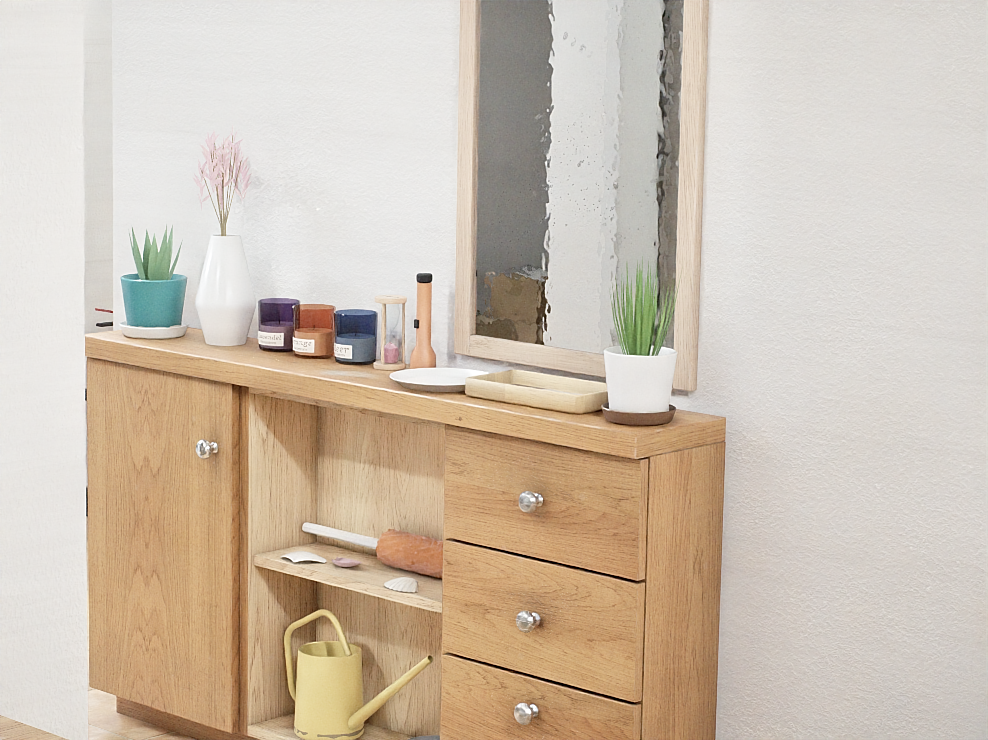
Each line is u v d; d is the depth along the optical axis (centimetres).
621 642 374.7
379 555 425.6
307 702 429.7
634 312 374.5
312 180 441.5
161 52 465.8
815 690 378.0
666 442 372.1
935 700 363.4
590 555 377.1
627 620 373.4
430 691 429.6
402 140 425.4
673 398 391.0
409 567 421.9
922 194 356.1
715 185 381.1
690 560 379.9
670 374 374.0
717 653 387.8
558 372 406.7
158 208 470.9
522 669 389.1
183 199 465.8
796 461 376.0
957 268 353.4
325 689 428.3
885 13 357.2
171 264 470.0
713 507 382.5
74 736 289.9
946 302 355.3
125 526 452.8
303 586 444.2
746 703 387.2
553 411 384.0
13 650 282.0
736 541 385.4
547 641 384.9
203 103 459.2
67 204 280.0
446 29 415.9
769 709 384.3
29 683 284.2
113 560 456.2
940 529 359.8
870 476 367.2
